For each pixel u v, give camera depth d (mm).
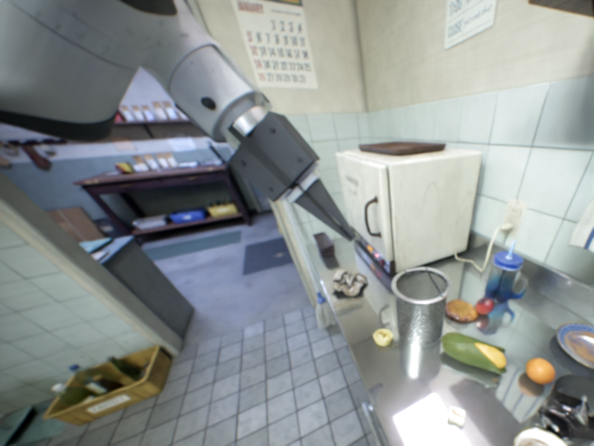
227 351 1604
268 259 2704
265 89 1091
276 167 295
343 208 1587
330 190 1480
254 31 978
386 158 623
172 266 2676
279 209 1402
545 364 424
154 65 219
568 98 480
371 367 493
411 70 885
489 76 619
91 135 214
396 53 932
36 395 1323
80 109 194
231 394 1340
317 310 1645
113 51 178
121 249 1428
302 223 1509
